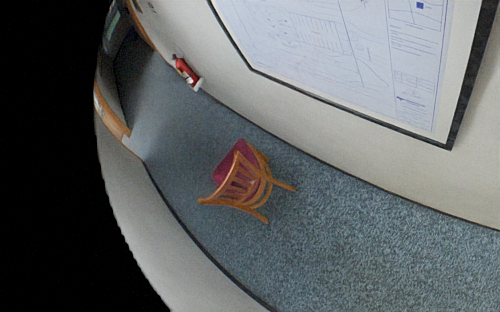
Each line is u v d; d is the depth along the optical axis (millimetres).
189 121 2228
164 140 2090
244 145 1618
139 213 893
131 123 2177
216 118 2251
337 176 2002
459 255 1690
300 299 1468
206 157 2031
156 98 2400
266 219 1762
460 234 1772
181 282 722
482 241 1735
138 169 1530
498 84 461
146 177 1625
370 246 1732
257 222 1771
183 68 1489
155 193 1564
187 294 654
